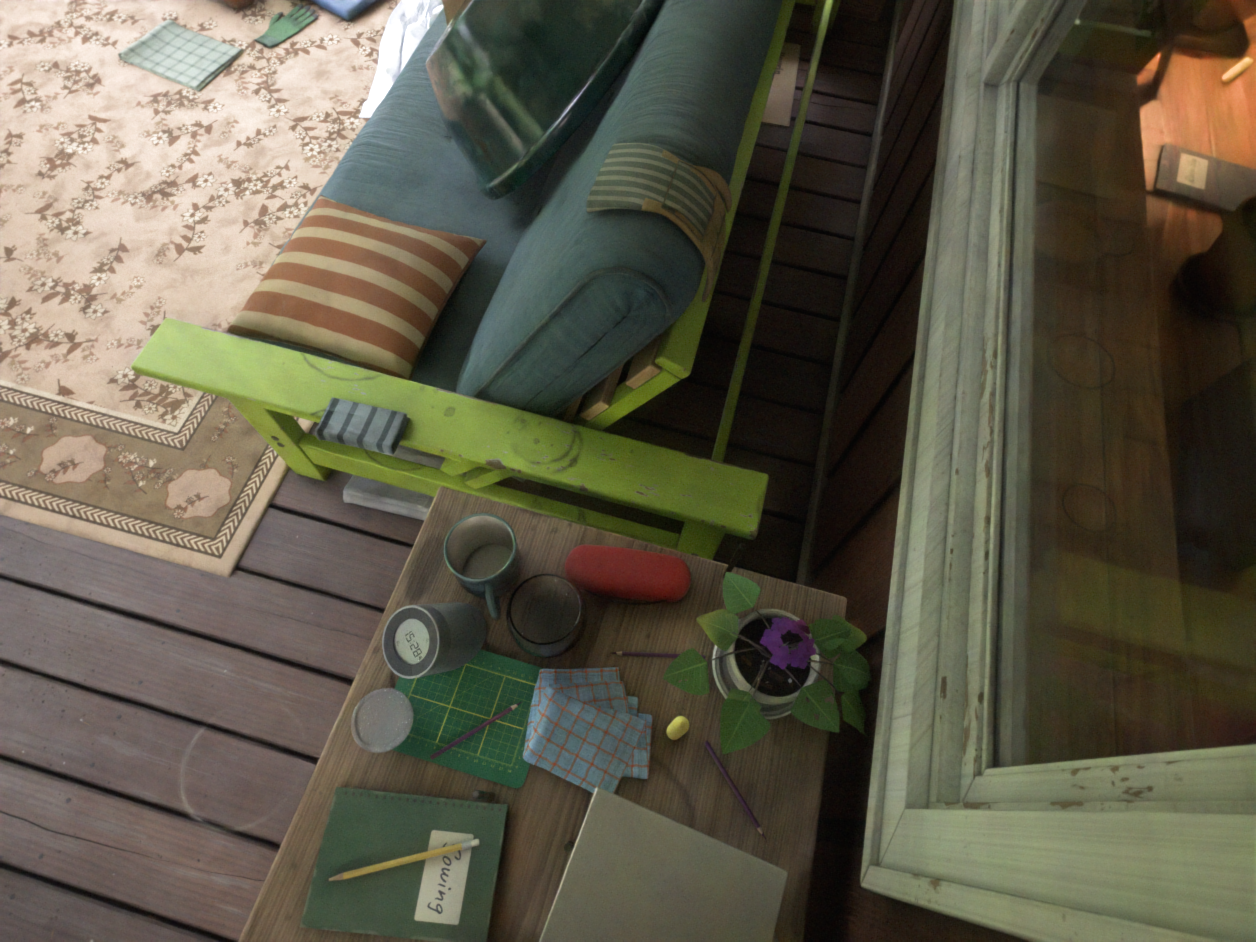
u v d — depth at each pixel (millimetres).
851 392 1455
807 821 776
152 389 1632
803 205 1978
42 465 1537
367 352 1124
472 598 876
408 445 1049
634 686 835
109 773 1278
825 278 1860
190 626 1398
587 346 891
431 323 1188
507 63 1037
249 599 1426
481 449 1037
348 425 1021
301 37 2223
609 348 876
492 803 765
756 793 787
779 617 797
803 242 1915
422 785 780
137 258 1803
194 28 2223
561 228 904
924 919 598
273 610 1417
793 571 1491
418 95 1499
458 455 1034
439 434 1046
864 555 1051
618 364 922
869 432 1216
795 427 1651
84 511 1492
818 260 1887
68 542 1468
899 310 1234
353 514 1516
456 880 732
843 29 2347
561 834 763
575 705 798
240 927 1180
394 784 780
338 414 1029
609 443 1049
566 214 915
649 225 773
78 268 1782
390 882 730
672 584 852
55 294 1744
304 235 1199
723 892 595
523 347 953
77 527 1476
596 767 778
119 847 1227
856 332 1574
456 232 1323
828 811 912
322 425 1019
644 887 594
